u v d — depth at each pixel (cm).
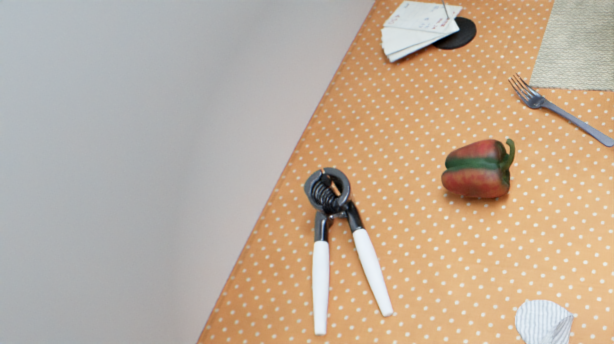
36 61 50.6
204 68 71.2
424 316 74.0
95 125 57.7
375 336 73.1
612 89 90.7
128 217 62.9
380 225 81.6
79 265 57.6
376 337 73.0
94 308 59.7
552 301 73.6
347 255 79.6
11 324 50.9
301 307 76.0
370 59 99.7
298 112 90.4
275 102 85.0
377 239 80.5
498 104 91.5
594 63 93.9
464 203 82.4
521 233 79.1
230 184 78.0
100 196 59.2
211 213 75.2
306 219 83.3
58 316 55.7
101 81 57.7
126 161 61.9
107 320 61.4
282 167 88.2
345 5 99.1
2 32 47.1
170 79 66.4
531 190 82.6
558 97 91.3
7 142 49.0
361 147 89.4
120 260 62.4
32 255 52.5
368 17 105.8
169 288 69.5
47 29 51.2
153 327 67.6
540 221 79.8
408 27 98.9
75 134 55.6
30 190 51.7
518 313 72.7
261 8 79.6
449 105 92.3
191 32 68.4
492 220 80.5
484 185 77.1
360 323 74.2
